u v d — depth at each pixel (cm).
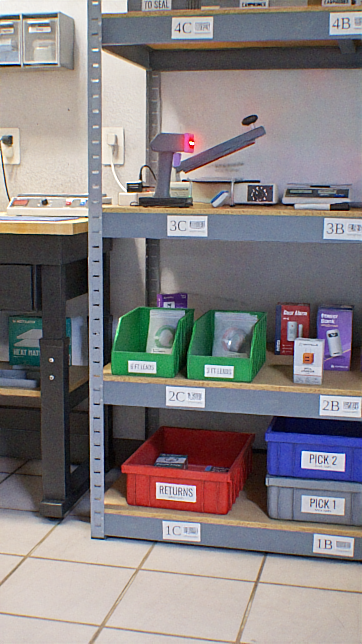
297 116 273.1
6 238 244.0
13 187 297.6
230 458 273.8
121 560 230.0
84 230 245.6
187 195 250.2
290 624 197.3
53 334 248.2
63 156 292.0
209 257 286.2
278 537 231.6
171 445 278.1
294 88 271.9
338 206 217.6
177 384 231.4
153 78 280.6
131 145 286.3
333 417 223.4
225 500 236.8
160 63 279.1
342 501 229.8
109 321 288.3
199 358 231.3
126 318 248.6
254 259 283.0
